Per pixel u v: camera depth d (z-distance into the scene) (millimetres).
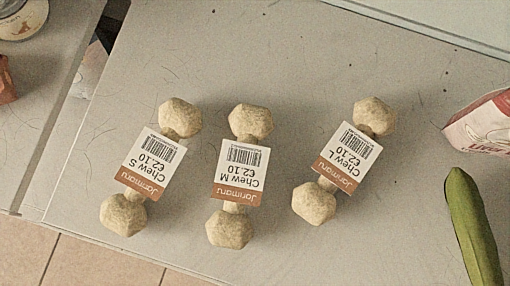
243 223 525
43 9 578
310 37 608
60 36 591
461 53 614
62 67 584
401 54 609
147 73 588
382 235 565
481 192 581
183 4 607
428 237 568
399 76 604
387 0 574
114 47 592
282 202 567
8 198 552
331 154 548
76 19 596
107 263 1408
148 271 1410
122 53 591
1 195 552
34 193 887
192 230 555
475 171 586
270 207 565
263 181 538
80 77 780
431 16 576
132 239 550
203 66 593
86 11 599
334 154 548
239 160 541
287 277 551
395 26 616
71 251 1410
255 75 594
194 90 587
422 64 608
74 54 588
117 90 582
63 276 1396
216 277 547
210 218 535
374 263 559
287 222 563
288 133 583
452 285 559
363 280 555
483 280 532
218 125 580
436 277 559
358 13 620
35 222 1305
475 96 604
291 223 563
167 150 539
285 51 602
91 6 601
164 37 598
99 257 1410
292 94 592
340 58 604
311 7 615
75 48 589
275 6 613
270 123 553
